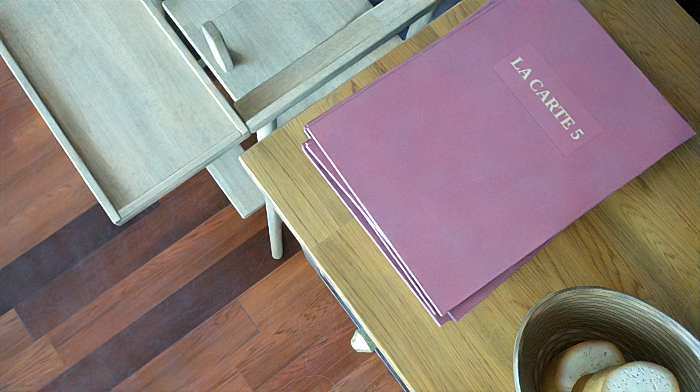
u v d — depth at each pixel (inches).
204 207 61.17
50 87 33.10
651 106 24.17
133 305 58.78
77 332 58.17
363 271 24.01
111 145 32.24
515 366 20.59
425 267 22.62
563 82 24.45
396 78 24.53
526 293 23.76
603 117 24.06
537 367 22.87
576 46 24.84
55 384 56.99
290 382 56.91
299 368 57.22
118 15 34.17
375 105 24.25
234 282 59.27
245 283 59.24
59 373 57.24
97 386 56.92
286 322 58.28
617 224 24.42
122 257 59.96
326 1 42.98
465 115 24.12
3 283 59.39
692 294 23.71
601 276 23.90
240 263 59.73
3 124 63.54
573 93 24.32
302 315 58.44
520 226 22.99
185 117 32.62
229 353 57.60
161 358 57.52
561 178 23.45
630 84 24.41
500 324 23.47
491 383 22.92
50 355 57.66
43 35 33.89
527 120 24.05
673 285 23.80
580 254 24.12
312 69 33.94
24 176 62.10
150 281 59.35
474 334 23.38
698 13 28.01
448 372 23.03
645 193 24.73
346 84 26.02
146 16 34.15
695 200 24.65
